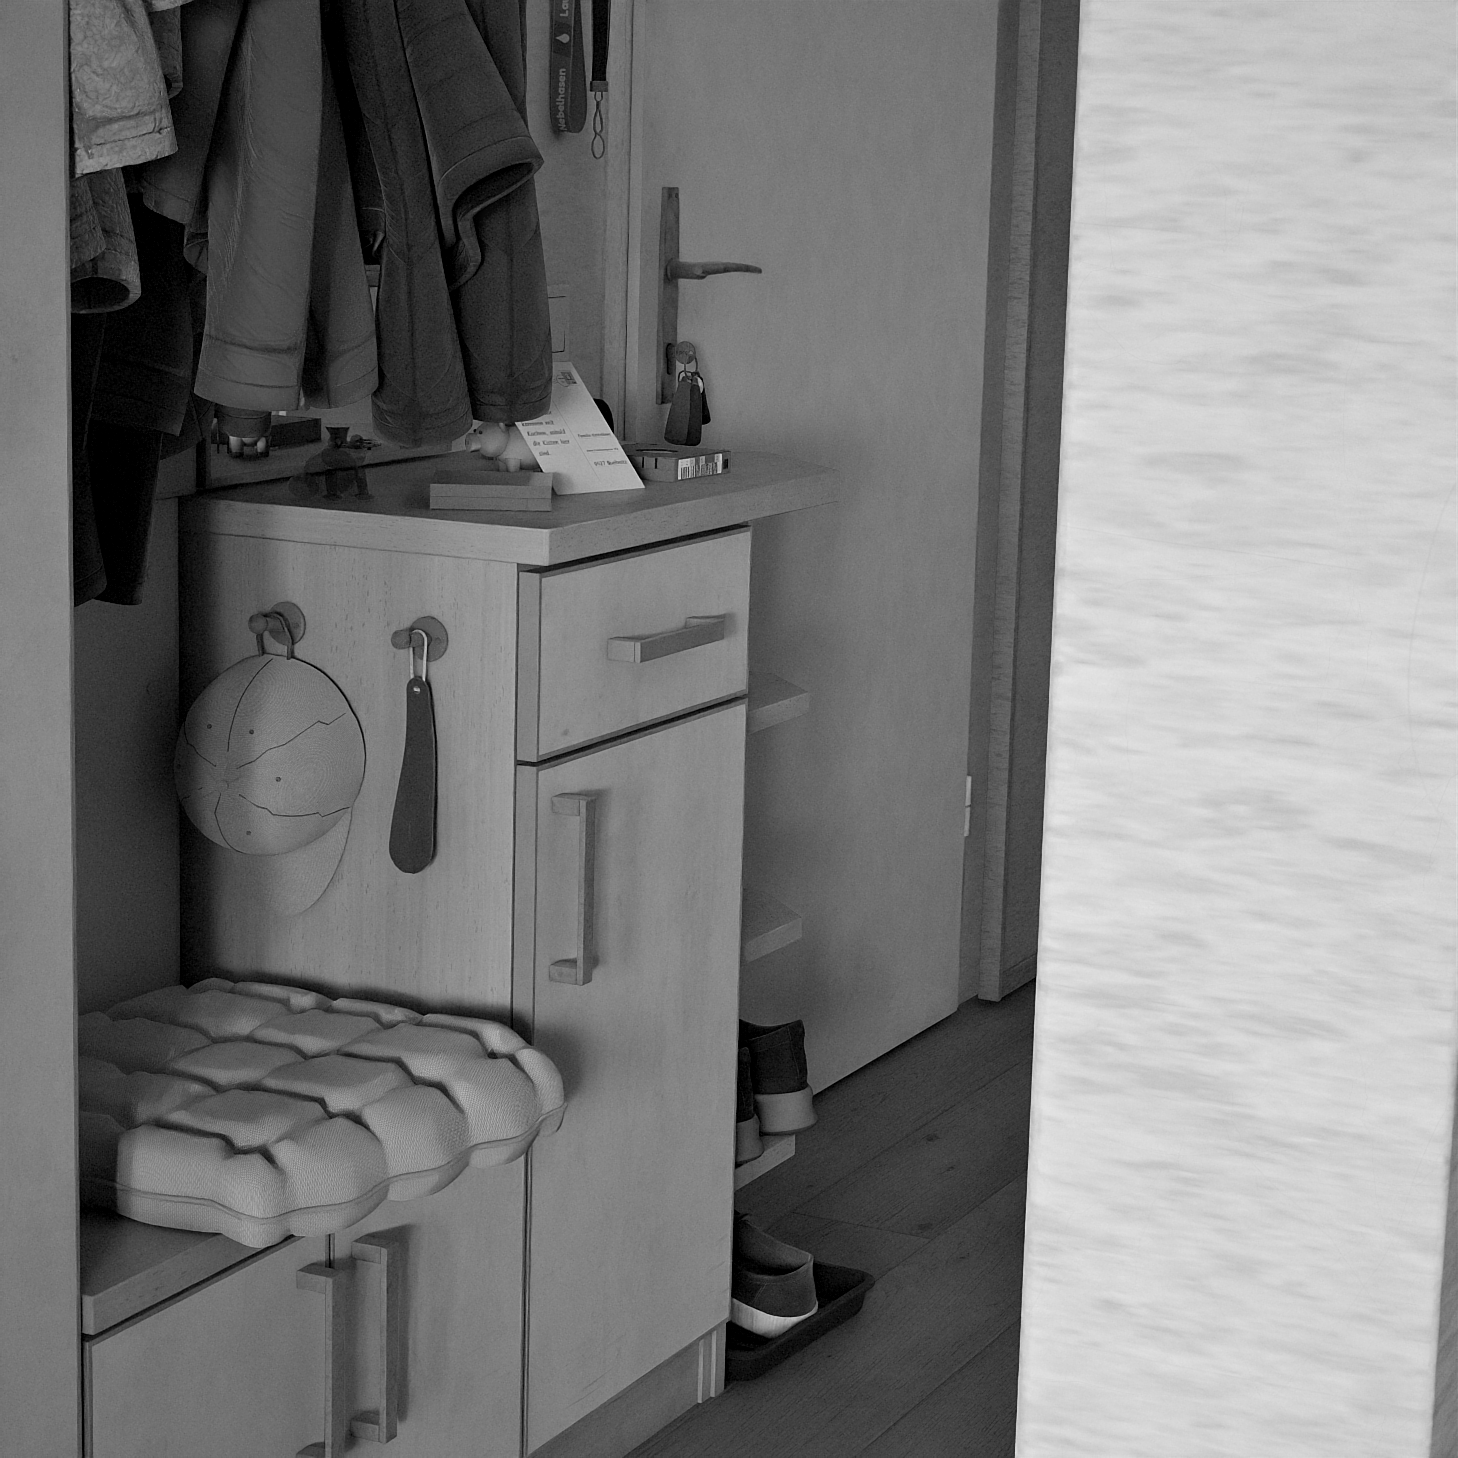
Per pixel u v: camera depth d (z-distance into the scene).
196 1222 2.342
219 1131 2.385
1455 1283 0.898
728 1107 3.110
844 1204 3.764
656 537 2.834
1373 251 0.847
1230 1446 0.916
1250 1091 0.897
